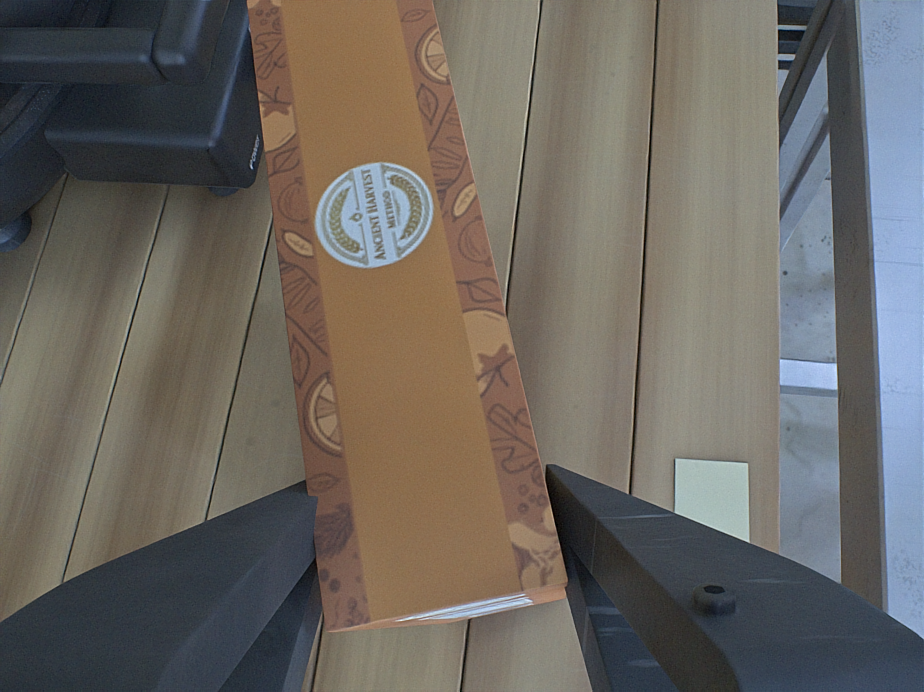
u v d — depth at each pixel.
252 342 0.274
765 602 0.081
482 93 0.296
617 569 0.102
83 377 0.277
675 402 0.249
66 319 0.286
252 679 0.108
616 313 0.261
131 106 0.257
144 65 0.219
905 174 0.334
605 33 0.299
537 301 0.266
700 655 0.076
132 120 0.256
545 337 0.261
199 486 0.259
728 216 0.268
